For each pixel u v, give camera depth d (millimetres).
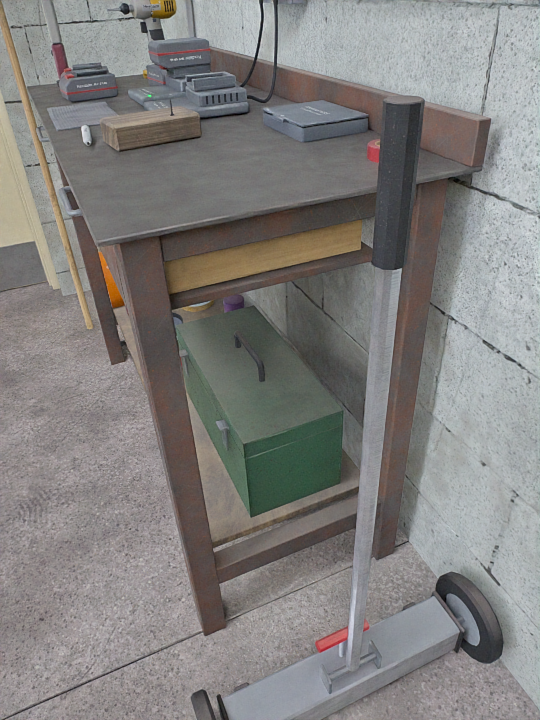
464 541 1079
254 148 855
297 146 854
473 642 1043
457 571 1134
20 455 1596
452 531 1110
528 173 703
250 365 1182
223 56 1436
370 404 593
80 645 1131
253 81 1302
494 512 964
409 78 864
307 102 994
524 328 782
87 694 1053
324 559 1271
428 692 1030
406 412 1010
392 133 426
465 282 871
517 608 977
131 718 1015
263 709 932
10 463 1571
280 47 1236
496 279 806
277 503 1118
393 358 944
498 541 979
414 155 436
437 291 943
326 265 822
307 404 1067
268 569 1256
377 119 890
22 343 2095
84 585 1243
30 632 1158
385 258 486
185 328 1318
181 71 1176
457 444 1013
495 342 844
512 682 1038
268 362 1188
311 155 809
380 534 1205
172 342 722
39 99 1303
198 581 1022
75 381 1880
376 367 561
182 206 653
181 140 914
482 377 896
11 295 2424
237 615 1174
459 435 999
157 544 1325
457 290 894
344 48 1005
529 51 655
